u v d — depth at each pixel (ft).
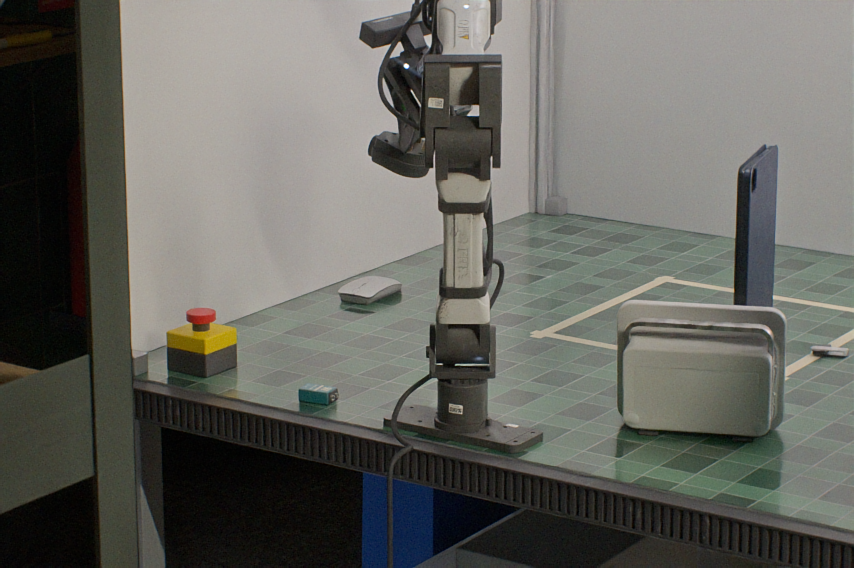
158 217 11.076
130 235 10.931
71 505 16.391
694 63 13.111
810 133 12.822
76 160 15.921
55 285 16.303
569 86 13.573
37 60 15.854
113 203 4.823
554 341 11.317
